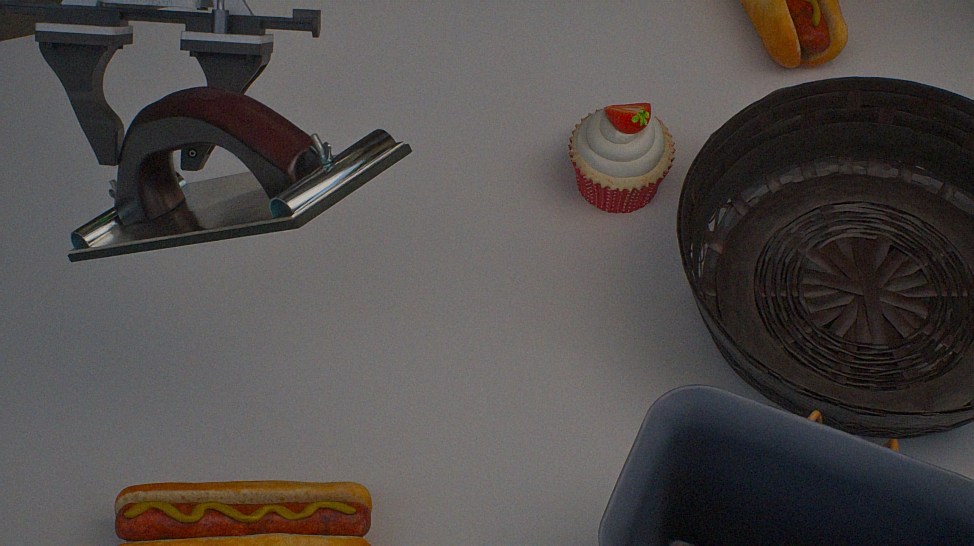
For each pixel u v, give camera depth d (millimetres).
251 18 1103
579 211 1362
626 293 1327
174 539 1171
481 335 1306
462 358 1297
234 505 1189
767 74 1431
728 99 1418
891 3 1471
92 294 1315
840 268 1320
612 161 1326
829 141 1352
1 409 1267
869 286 1310
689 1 1466
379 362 1293
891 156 1358
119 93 1406
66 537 1220
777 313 1298
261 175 1023
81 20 1102
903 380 1274
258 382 1283
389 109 1405
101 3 1126
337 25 1445
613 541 1081
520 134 1396
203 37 1087
